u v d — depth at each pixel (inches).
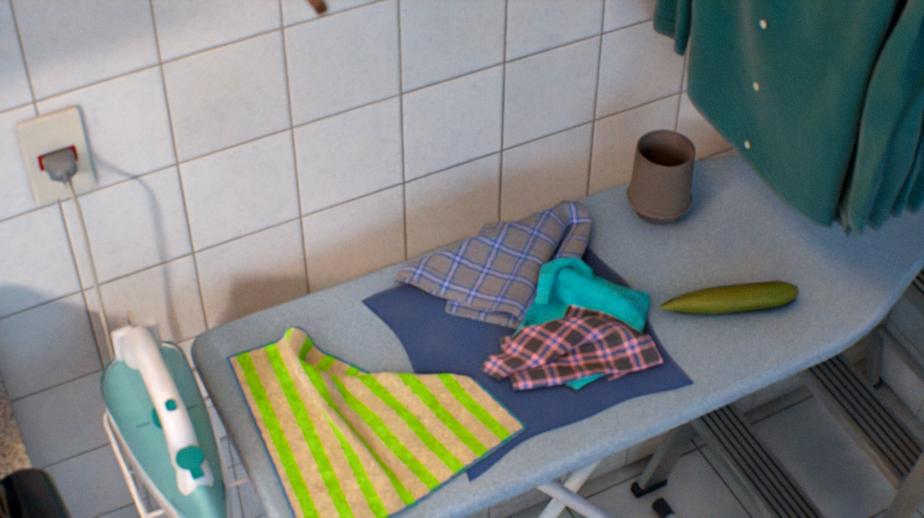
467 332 65.50
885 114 54.82
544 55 70.90
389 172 71.07
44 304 65.57
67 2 55.64
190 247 67.82
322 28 62.99
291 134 66.25
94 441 73.46
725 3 64.17
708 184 73.42
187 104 62.09
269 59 62.69
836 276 68.41
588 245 69.92
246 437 60.82
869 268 68.85
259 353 64.31
